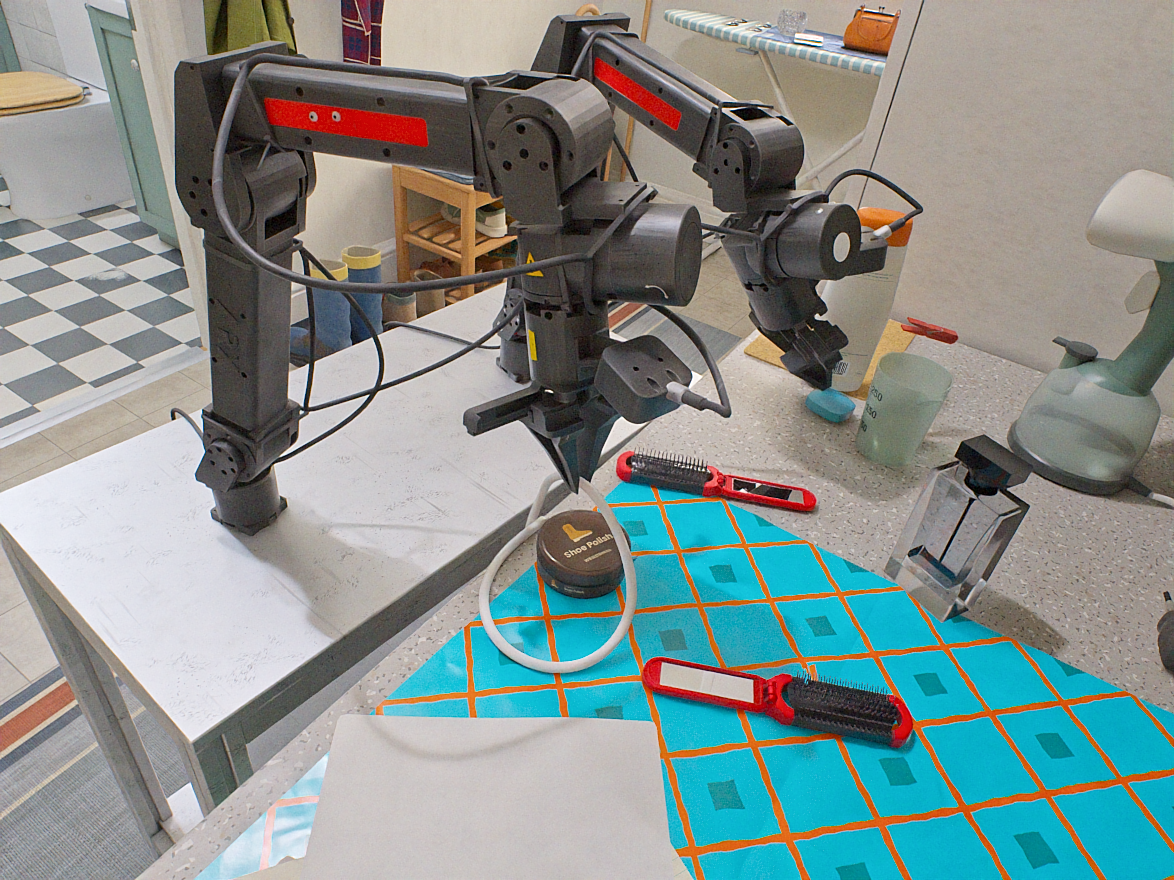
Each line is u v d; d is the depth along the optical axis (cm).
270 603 73.3
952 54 88.8
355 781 48.4
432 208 293.6
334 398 99.5
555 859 45.7
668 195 350.8
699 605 62.4
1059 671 60.8
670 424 81.9
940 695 57.9
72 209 309.5
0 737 140.8
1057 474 79.4
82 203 311.9
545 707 53.8
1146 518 77.1
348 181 255.4
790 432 82.9
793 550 68.6
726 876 46.2
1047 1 82.0
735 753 52.4
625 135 351.3
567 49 77.2
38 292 261.9
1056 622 65.0
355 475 88.4
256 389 68.2
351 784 48.2
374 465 90.1
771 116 68.4
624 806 48.7
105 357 236.2
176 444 89.7
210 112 51.8
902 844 48.6
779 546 68.8
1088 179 87.0
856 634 61.8
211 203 55.9
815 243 63.7
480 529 83.6
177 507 81.9
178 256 291.3
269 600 73.5
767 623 61.8
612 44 74.4
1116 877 48.4
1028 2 82.9
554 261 46.1
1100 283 90.9
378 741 50.7
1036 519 75.3
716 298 307.2
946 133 92.7
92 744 141.4
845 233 65.4
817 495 75.0
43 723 143.7
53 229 298.9
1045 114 86.5
